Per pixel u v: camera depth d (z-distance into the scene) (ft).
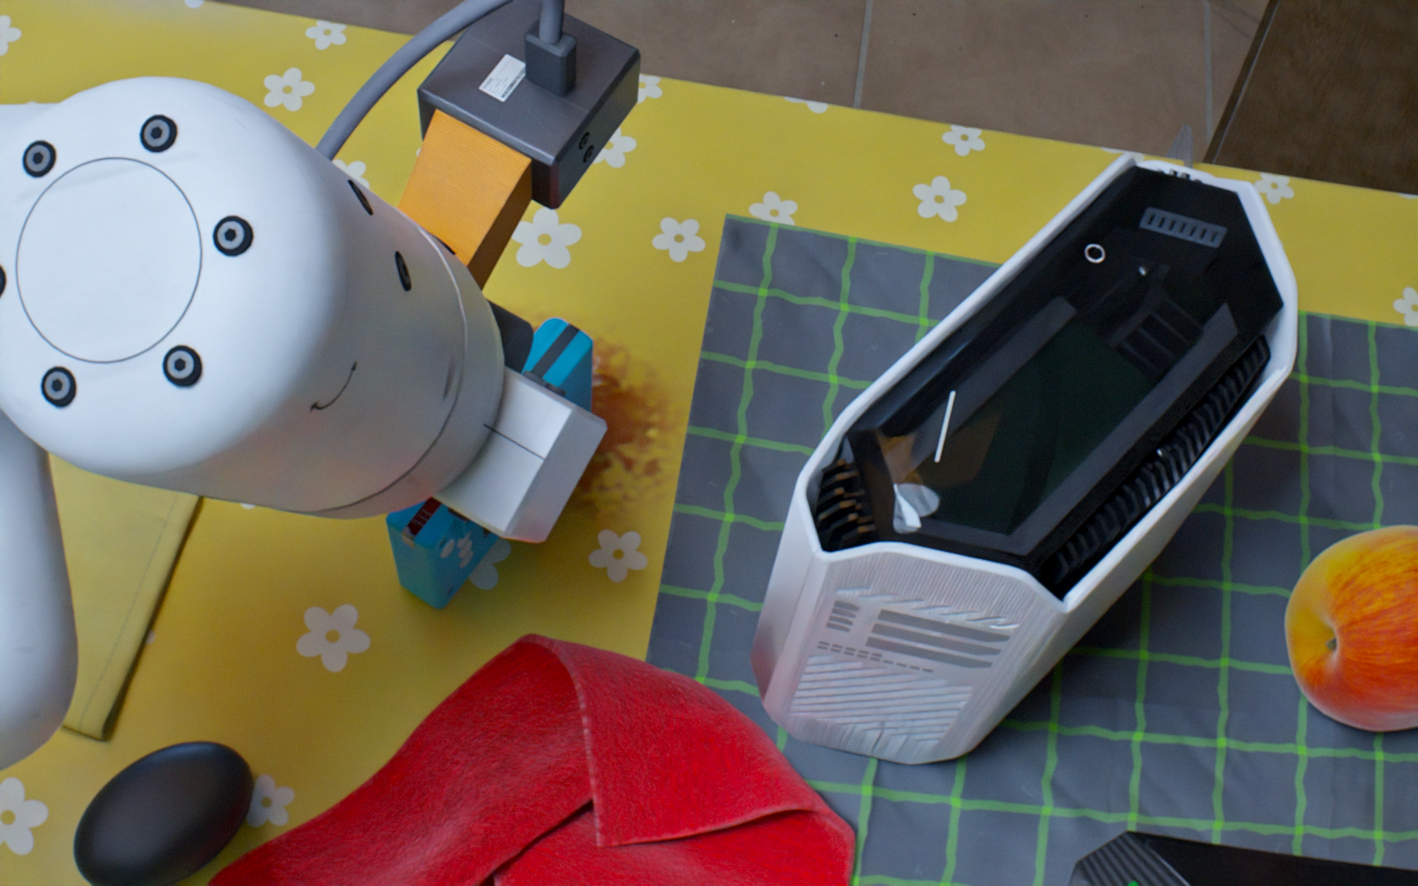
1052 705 1.899
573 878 1.686
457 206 1.464
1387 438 2.131
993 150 2.373
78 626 1.858
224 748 1.740
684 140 2.350
